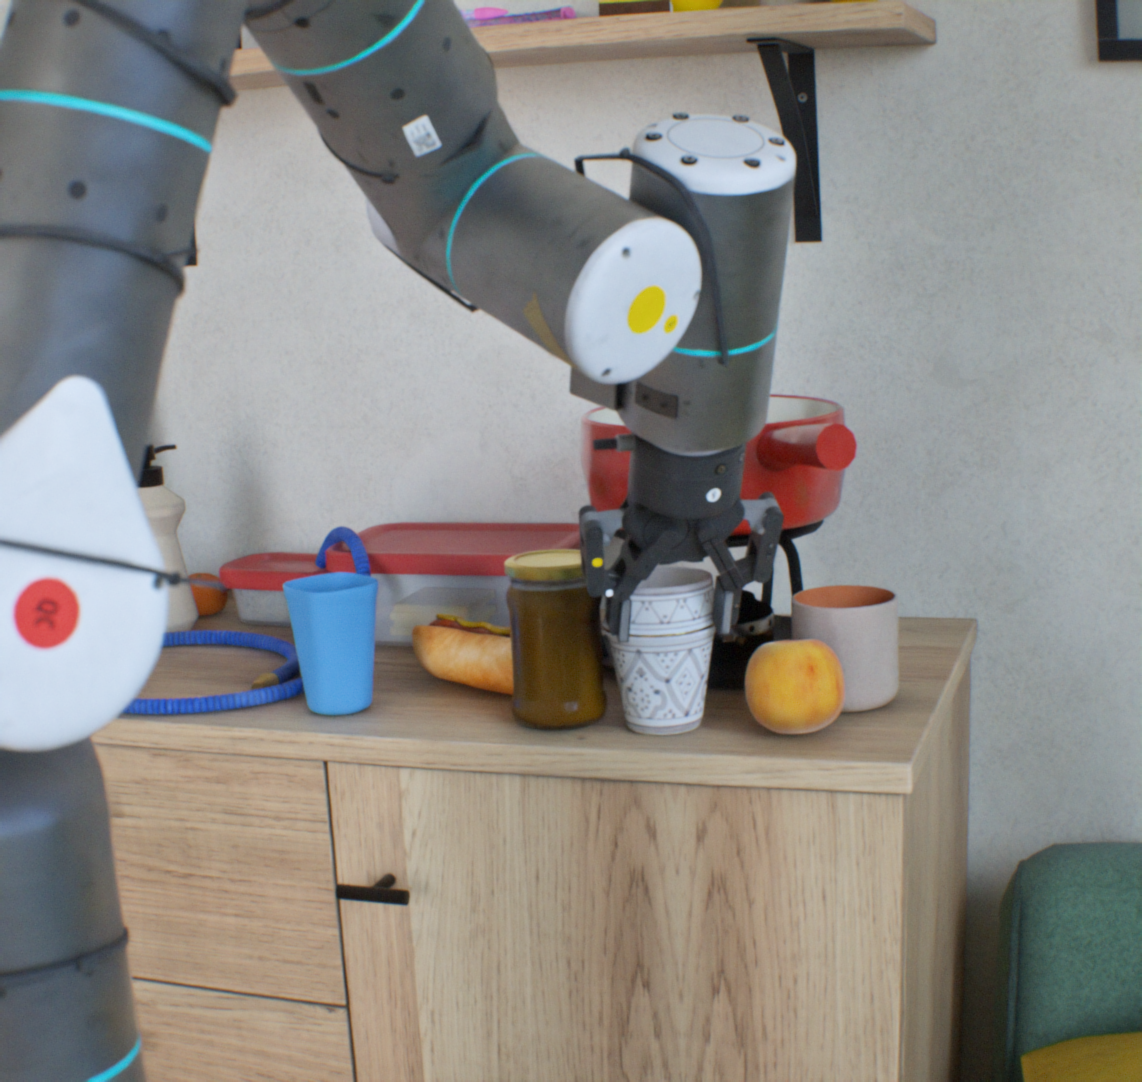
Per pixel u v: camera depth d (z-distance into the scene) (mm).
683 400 1141
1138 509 1565
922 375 1604
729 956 1309
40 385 735
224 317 1810
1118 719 1605
